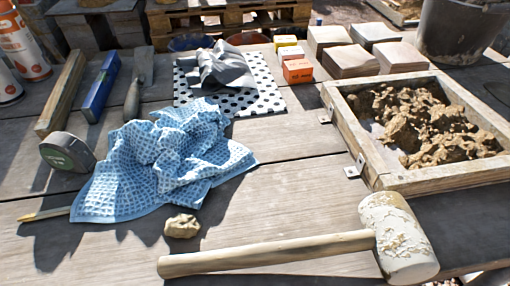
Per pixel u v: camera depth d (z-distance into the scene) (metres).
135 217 0.424
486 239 0.396
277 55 0.777
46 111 0.545
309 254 0.350
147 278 0.365
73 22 2.138
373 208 0.370
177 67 0.731
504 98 0.625
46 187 0.470
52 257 0.385
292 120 0.583
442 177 0.417
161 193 0.440
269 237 0.403
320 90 0.657
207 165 0.456
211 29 2.128
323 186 0.465
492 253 0.381
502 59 0.751
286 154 0.516
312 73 0.667
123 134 0.484
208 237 0.404
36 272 0.372
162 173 0.434
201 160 0.464
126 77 0.709
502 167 0.429
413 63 0.660
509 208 0.430
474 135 0.489
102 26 2.438
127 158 0.486
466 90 0.652
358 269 0.369
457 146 0.453
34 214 0.422
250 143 0.537
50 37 2.253
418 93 0.586
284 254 0.348
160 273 0.345
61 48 2.350
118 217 0.424
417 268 0.310
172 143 0.461
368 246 0.353
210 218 0.426
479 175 0.433
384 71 0.689
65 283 0.361
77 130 0.570
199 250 0.391
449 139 0.476
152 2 2.055
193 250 0.391
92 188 0.456
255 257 0.347
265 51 0.794
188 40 2.109
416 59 0.664
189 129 0.519
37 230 0.414
